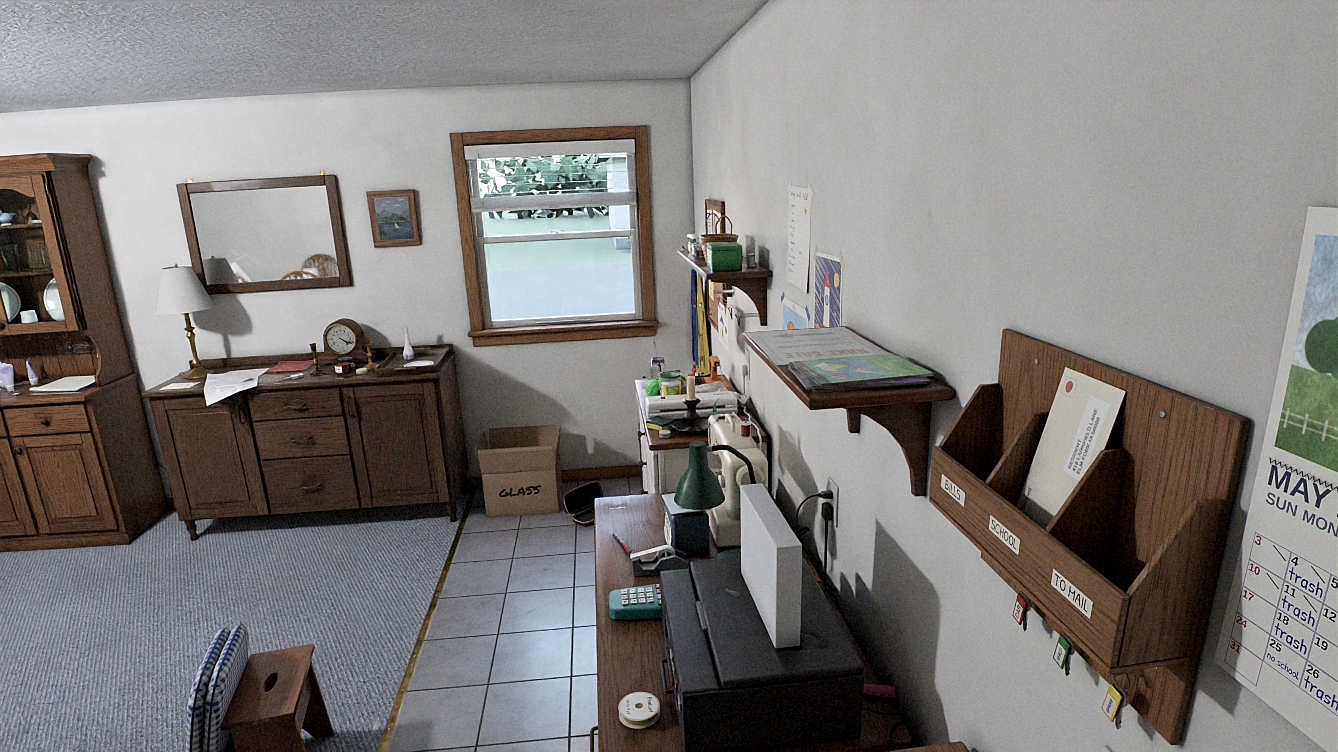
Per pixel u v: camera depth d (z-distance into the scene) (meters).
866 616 1.652
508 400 4.196
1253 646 0.614
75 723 2.421
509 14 2.171
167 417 3.532
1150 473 0.728
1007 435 0.997
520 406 4.214
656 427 2.572
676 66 3.381
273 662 2.213
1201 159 0.649
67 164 3.424
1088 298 0.826
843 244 1.648
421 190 3.828
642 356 4.214
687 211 4.016
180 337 3.889
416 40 2.485
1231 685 0.648
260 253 3.807
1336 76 0.514
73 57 2.329
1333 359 0.530
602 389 4.241
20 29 1.896
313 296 3.913
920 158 1.230
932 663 1.310
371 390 3.610
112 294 3.746
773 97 2.165
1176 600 0.659
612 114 3.833
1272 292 0.586
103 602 3.183
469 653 2.789
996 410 1.019
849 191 1.585
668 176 3.953
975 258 1.074
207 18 1.971
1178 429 0.687
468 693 2.565
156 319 3.848
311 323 3.951
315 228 3.805
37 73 2.545
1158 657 0.676
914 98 1.234
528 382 4.180
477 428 4.221
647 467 2.847
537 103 3.775
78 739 2.346
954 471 0.969
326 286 3.882
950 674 1.239
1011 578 0.841
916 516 1.346
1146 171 0.720
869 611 1.630
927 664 1.332
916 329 1.296
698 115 3.631
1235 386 0.630
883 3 1.328
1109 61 0.758
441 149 3.784
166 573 3.429
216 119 3.615
